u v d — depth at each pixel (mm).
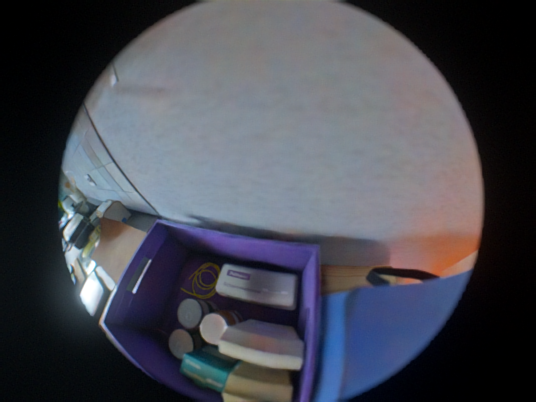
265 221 310
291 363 124
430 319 64
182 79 113
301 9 52
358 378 52
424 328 61
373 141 133
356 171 169
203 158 203
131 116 151
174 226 314
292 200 240
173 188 285
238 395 81
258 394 86
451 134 81
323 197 219
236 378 108
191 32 70
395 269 226
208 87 121
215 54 93
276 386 99
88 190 579
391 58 63
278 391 91
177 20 55
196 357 146
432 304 75
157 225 329
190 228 304
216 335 200
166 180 267
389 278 339
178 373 115
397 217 216
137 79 104
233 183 235
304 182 204
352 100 108
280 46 84
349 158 158
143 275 266
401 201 185
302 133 149
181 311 246
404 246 292
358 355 71
